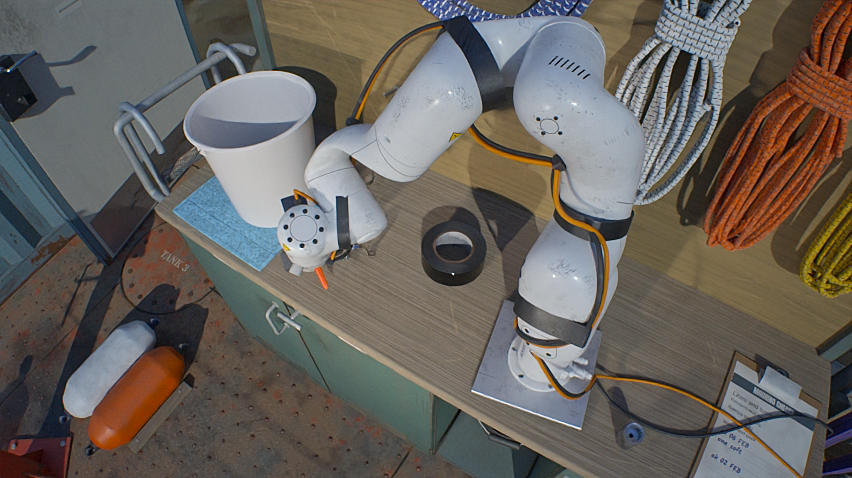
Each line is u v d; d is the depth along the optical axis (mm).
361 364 1047
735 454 712
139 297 1818
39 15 1259
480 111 456
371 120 1144
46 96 1386
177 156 2201
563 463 741
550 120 377
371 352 861
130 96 1796
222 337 1727
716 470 697
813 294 765
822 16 443
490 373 816
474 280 952
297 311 1006
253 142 1079
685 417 766
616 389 804
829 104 483
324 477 1419
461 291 935
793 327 844
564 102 362
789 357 832
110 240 1878
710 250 850
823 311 773
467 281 939
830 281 660
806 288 767
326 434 1510
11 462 1166
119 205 1890
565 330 496
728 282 875
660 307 913
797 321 828
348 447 1485
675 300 924
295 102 1002
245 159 838
